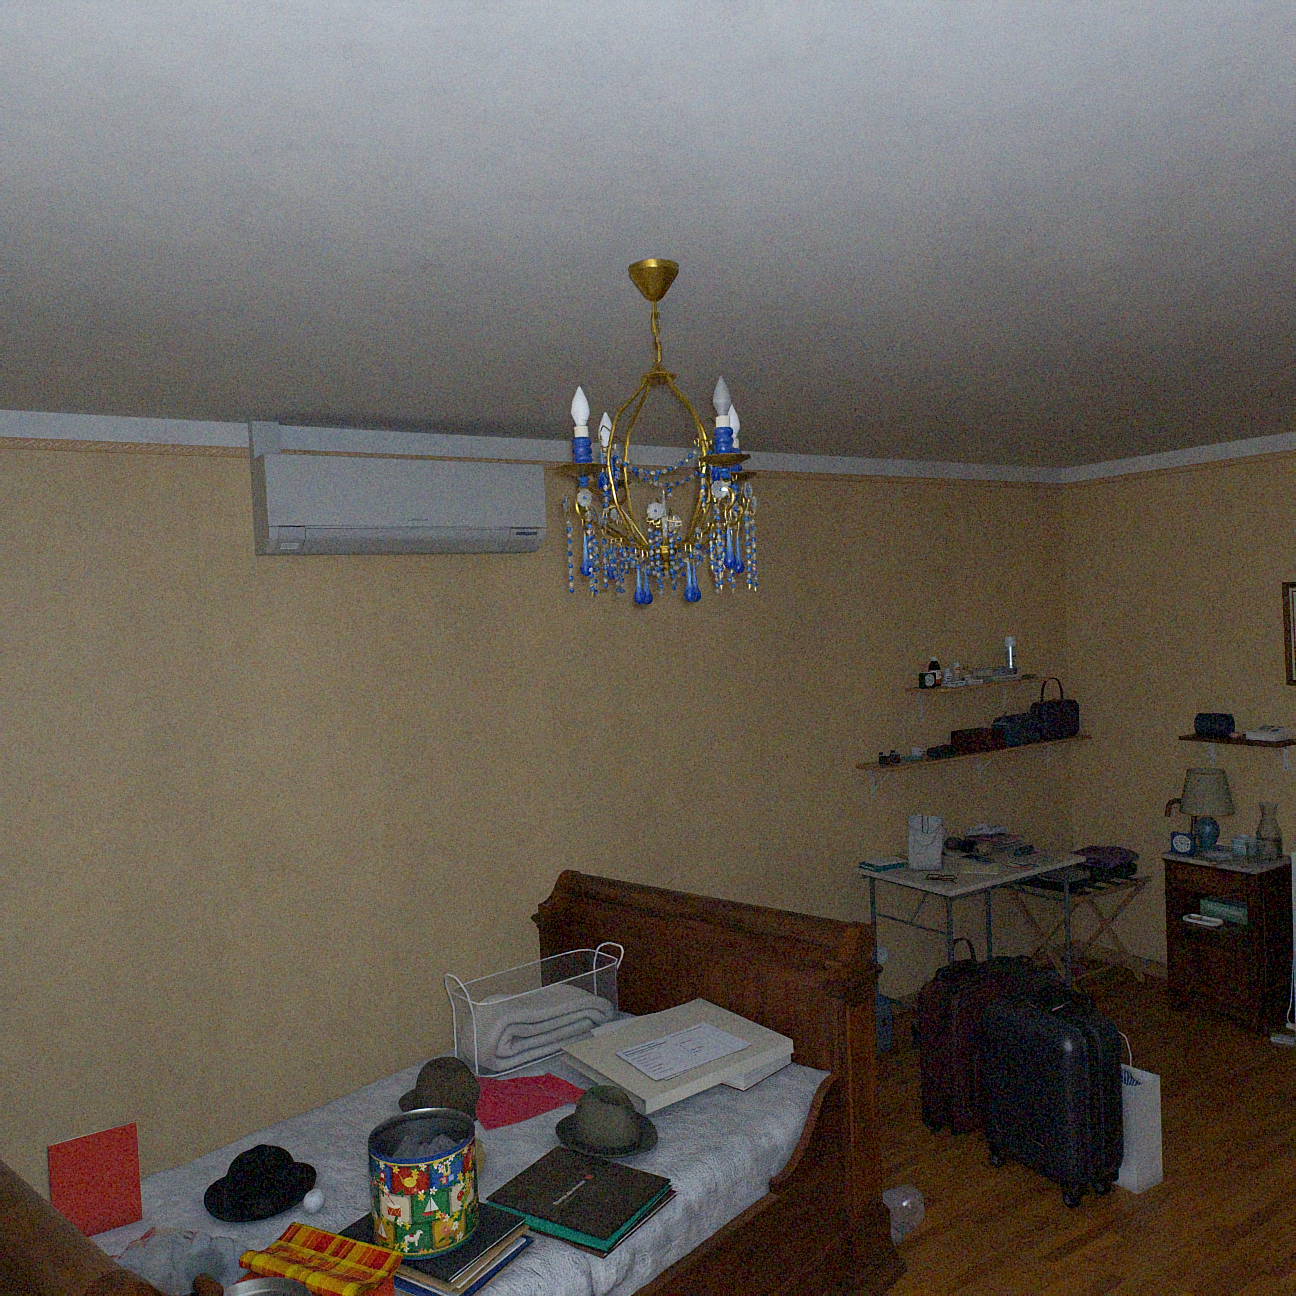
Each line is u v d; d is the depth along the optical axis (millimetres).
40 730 2993
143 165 1453
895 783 4804
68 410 2983
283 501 3153
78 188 1517
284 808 3355
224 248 1780
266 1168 2377
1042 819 5364
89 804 3060
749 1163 2565
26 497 2971
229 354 2460
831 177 1599
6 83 1224
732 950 3171
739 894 4331
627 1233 2203
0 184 1492
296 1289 1902
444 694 3640
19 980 2970
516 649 3785
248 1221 2311
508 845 3774
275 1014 3345
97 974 3074
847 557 4638
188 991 3207
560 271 1977
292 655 3365
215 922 3247
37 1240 1571
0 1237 1633
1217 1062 4182
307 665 3391
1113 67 1303
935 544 4934
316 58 1200
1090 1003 3334
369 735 3501
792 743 4477
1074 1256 2998
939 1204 3286
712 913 3202
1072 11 1173
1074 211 1787
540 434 3718
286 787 3358
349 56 1199
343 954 3459
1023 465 5214
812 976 2988
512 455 3770
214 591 3239
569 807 3905
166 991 3174
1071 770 5481
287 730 3359
